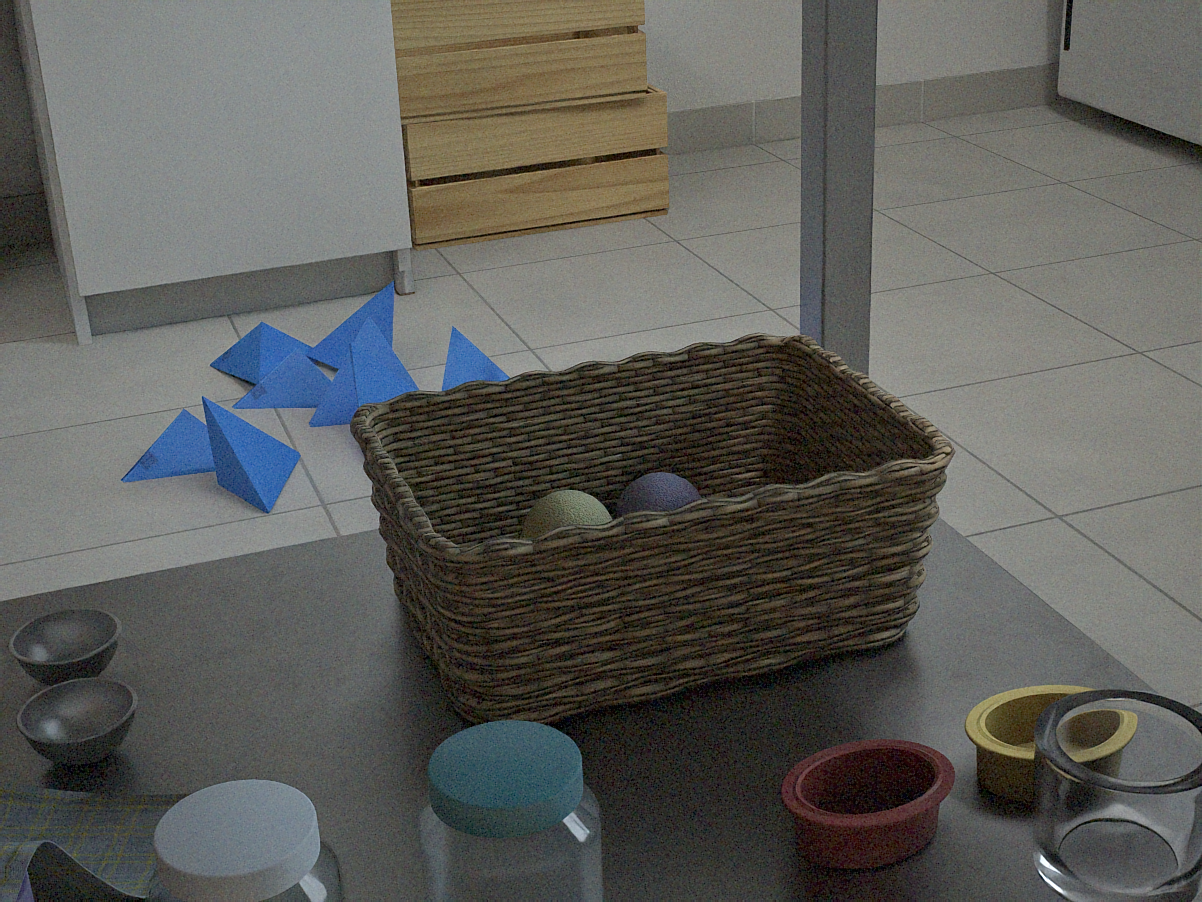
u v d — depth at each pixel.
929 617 1.100
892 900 0.853
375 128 2.260
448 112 2.500
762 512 0.979
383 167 2.283
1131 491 1.743
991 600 1.117
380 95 2.245
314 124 2.231
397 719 1.019
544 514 1.123
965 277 2.353
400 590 1.111
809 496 0.983
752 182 2.819
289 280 2.351
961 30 3.101
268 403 2.036
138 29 2.113
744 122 3.013
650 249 2.522
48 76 2.099
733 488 1.222
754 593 1.008
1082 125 3.064
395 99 2.254
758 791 0.940
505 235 2.598
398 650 1.091
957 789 0.934
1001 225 2.556
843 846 0.867
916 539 1.032
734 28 2.953
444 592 0.956
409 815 0.933
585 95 2.535
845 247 1.246
